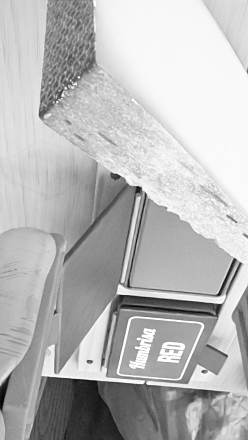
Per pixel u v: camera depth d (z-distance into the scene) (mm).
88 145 128
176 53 155
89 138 127
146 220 296
